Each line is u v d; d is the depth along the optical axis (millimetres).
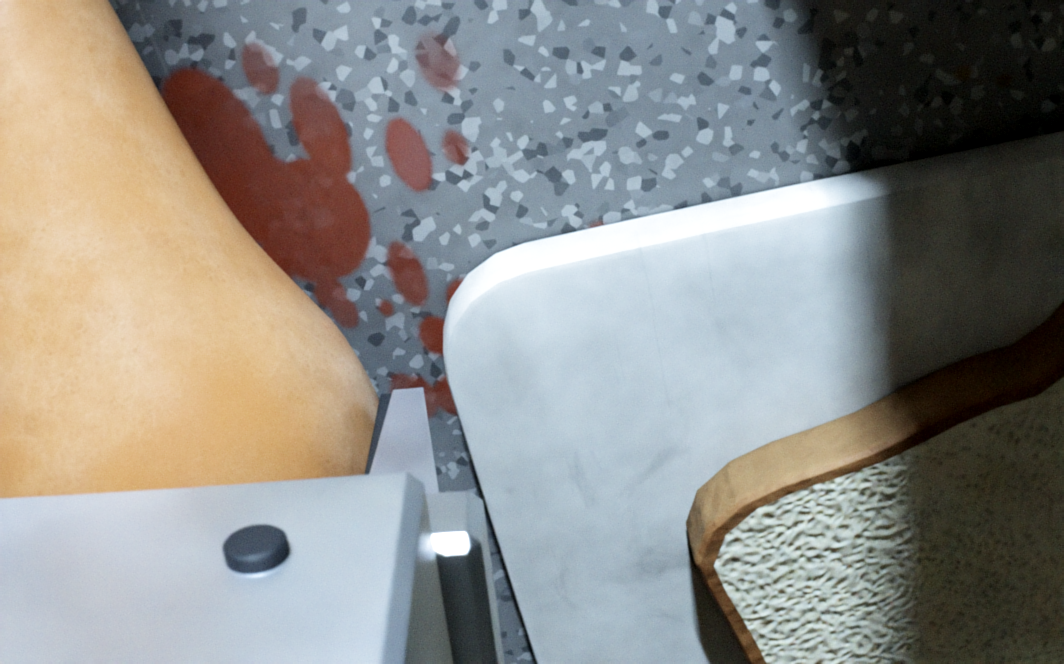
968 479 221
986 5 200
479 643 142
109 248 166
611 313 214
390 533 115
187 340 169
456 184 213
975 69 206
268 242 216
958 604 238
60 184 165
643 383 222
